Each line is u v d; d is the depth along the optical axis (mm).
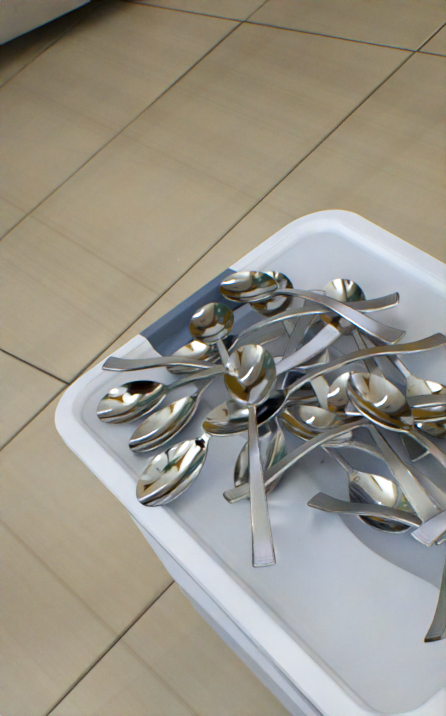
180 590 1127
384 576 759
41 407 1360
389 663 717
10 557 1231
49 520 1244
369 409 791
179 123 1626
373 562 769
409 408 785
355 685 716
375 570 764
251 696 1028
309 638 748
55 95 1793
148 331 976
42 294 1494
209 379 899
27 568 1213
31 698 1109
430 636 670
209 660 1066
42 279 1513
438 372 851
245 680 1040
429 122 1436
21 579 1206
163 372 949
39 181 1660
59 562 1203
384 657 721
